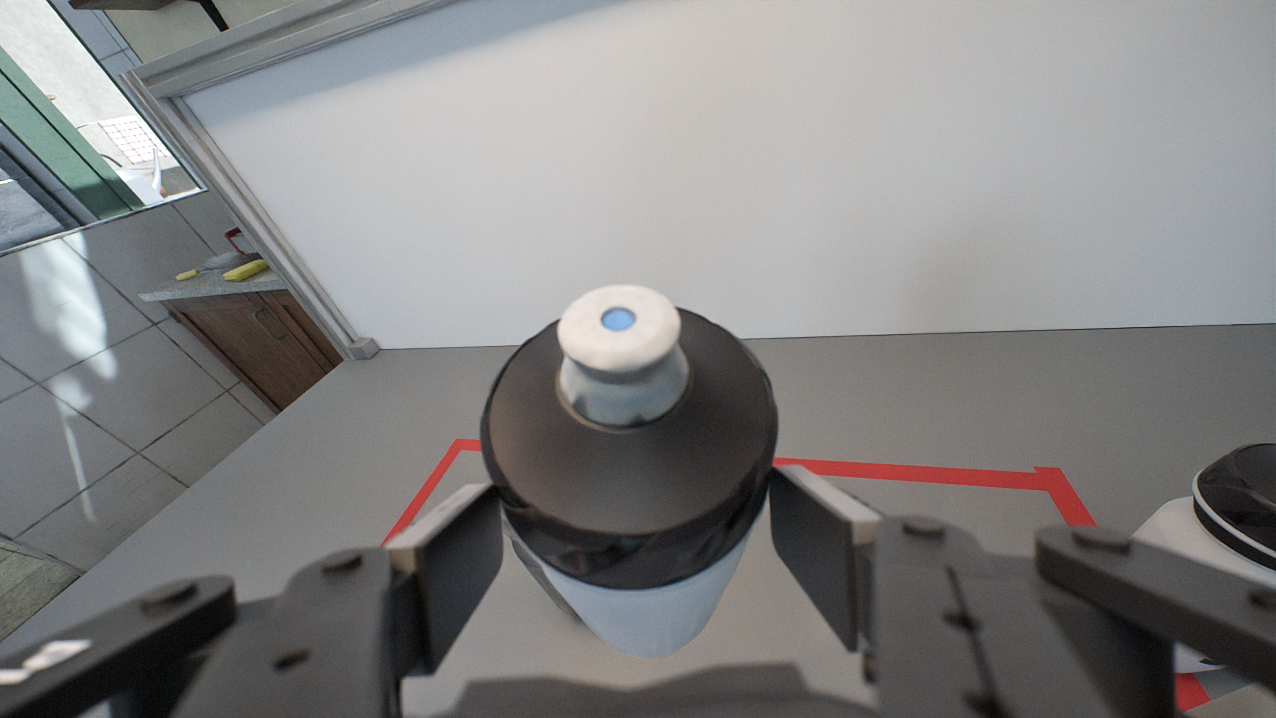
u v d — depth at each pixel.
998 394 0.520
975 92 0.447
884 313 0.630
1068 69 0.419
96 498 1.373
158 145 3.580
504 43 0.520
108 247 1.398
